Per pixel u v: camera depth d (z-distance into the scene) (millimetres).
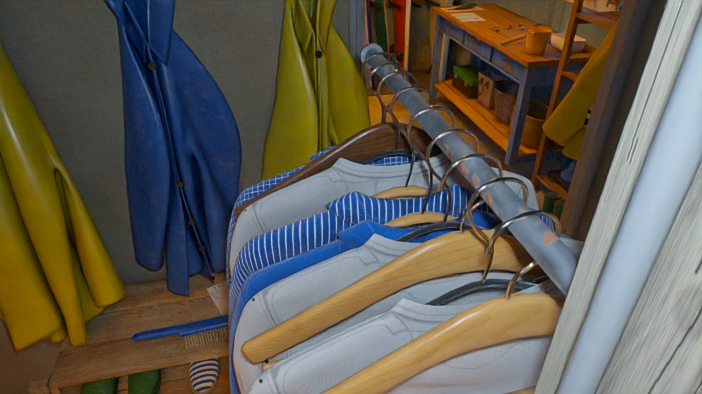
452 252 449
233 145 1278
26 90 1169
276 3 1198
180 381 1490
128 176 1234
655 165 163
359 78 1238
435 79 4534
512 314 378
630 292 190
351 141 646
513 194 357
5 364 1603
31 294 1135
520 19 3857
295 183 630
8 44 1108
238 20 1198
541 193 3343
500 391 516
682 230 174
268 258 604
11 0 1064
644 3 1592
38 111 1201
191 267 1352
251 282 543
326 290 496
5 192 1082
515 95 3593
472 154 401
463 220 437
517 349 465
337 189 632
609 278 192
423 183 657
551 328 402
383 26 4727
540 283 466
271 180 695
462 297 537
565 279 289
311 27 1086
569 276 287
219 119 1218
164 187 1160
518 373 491
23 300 1133
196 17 1172
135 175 1210
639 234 176
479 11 4099
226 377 1502
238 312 560
